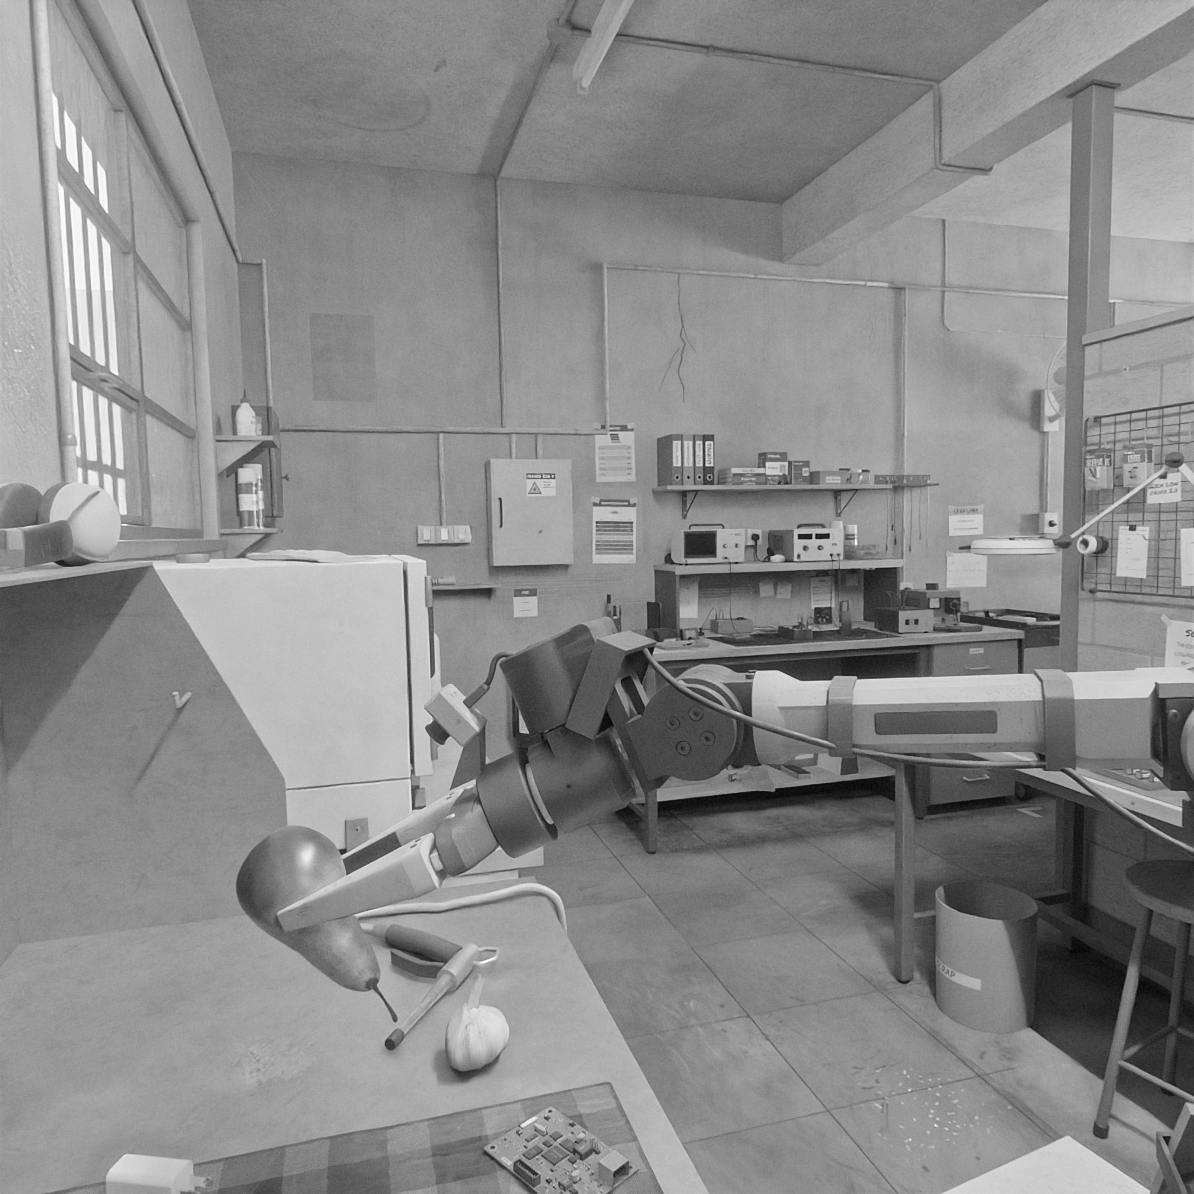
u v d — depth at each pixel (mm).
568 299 3921
